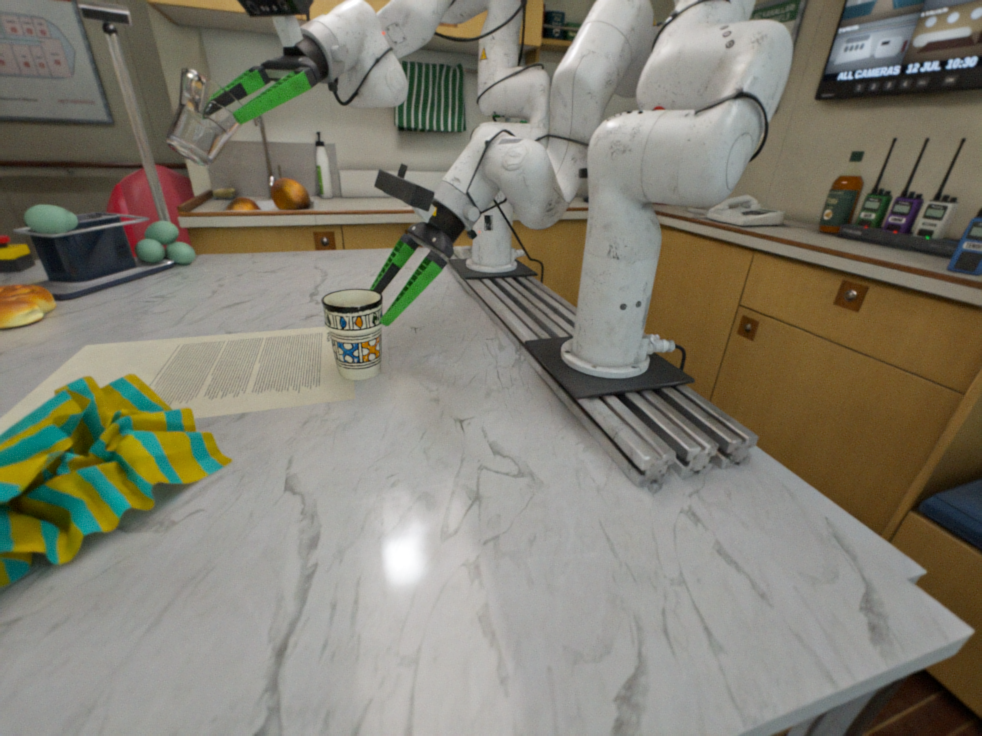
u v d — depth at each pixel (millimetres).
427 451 521
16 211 2448
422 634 329
